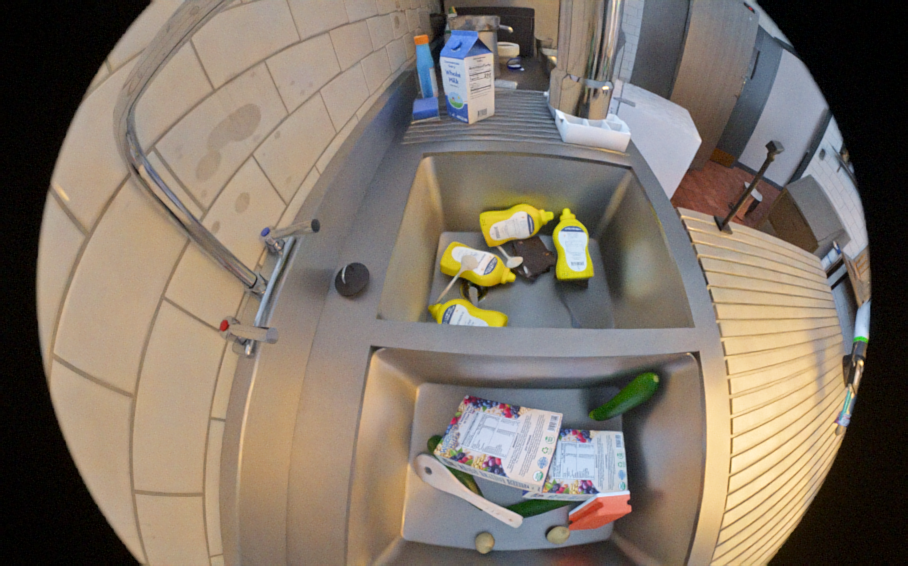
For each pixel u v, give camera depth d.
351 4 0.310
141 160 0.081
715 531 0.125
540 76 0.811
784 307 0.350
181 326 0.163
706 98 1.009
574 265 0.604
